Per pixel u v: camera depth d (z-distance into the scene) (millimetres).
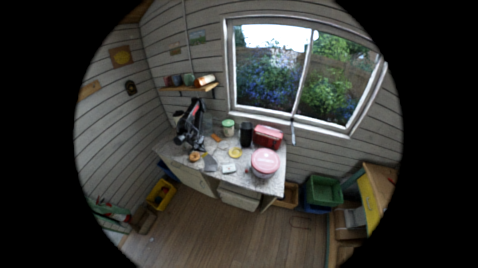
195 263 730
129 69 711
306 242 857
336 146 800
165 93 1091
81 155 417
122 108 764
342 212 864
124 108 785
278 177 673
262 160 679
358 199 990
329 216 934
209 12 475
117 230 655
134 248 681
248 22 499
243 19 493
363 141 653
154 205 1130
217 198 1329
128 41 575
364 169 652
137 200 1015
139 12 441
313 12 323
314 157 974
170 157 803
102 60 435
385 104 406
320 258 667
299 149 979
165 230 968
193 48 679
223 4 428
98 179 566
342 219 802
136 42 653
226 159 797
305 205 1043
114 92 645
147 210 1030
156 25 577
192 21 534
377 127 524
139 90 894
